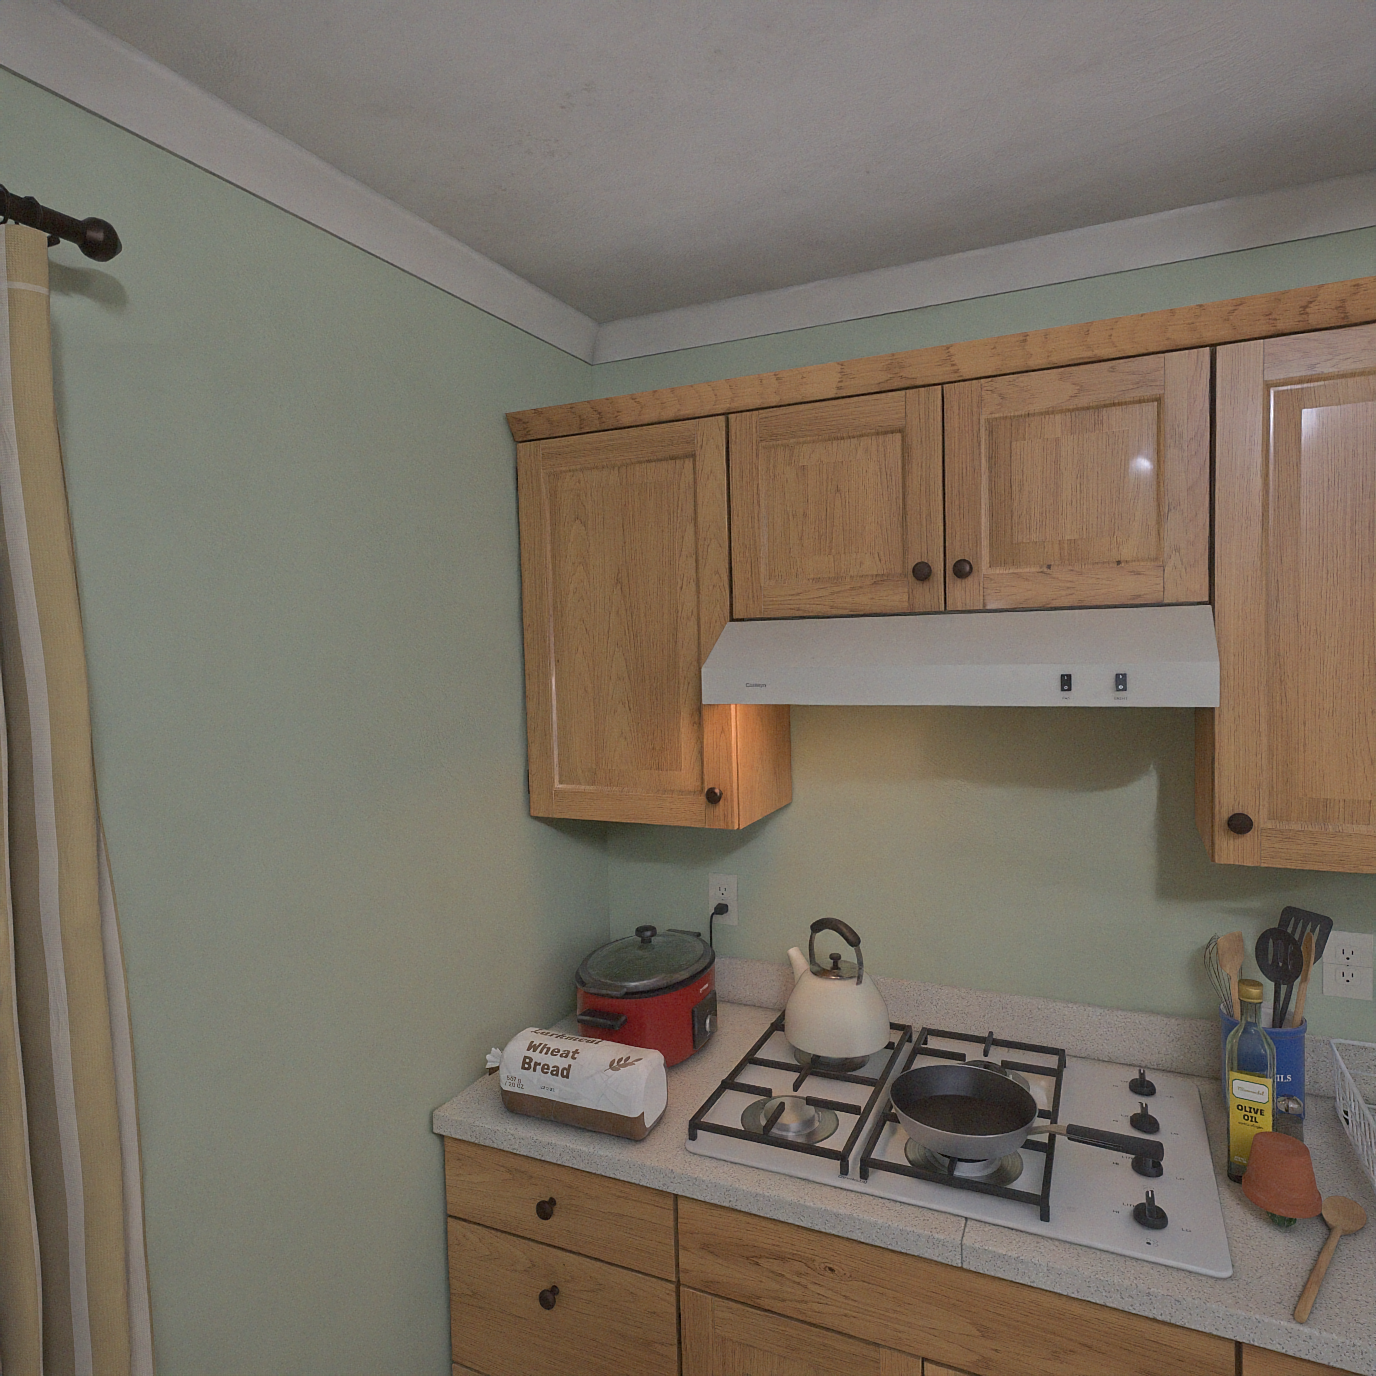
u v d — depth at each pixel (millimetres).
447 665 1668
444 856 1659
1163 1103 1558
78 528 1079
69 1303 942
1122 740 1710
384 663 1525
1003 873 1813
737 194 1475
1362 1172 1371
